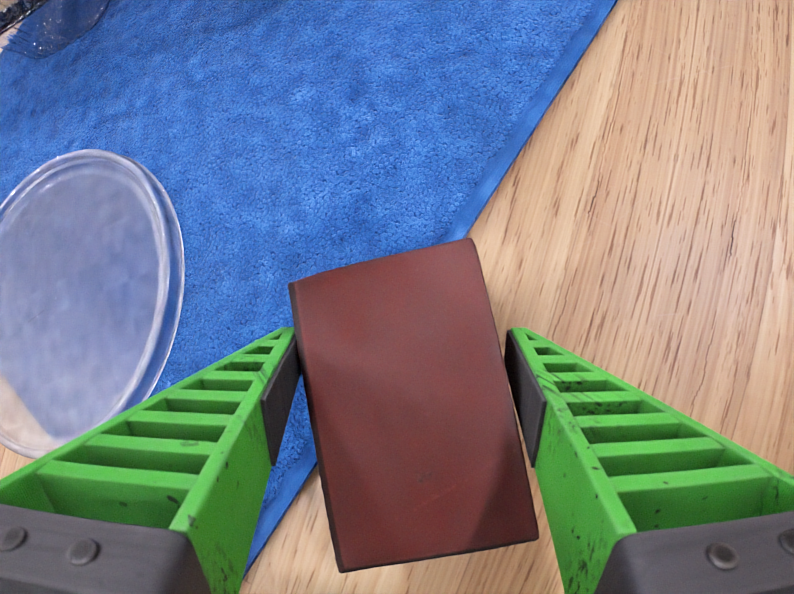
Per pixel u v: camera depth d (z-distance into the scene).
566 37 0.181
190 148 0.212
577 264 0.166
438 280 0.120
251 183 0.200
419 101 0.189
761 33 0.165
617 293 0.161
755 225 0.153
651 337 0.156
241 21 0.223
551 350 0.120
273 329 0.184
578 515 0.076
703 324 0.152
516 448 0.112
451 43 0.192
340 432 0.119
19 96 0.260
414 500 0.113
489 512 0.110
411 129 0.187
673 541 0.058
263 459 0.100
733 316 0.150
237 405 0.097
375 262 0.123
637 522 0.072
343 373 0.121
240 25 0.222
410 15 0.200
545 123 0.179
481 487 0.111
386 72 0.196
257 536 0.170
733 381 0.146
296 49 0.210
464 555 0.156
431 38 0.195
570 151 0.175
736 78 0.164
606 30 0.181
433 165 0.182
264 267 0.190
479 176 0.177
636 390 0.098
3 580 0.052
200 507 0.067
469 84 0.186
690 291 0.155
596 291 0.163
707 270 0.155
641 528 0.073
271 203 0.195
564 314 0.164
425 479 0.113
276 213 0.194
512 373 0.125
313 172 0.194
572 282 0.166
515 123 0.178
